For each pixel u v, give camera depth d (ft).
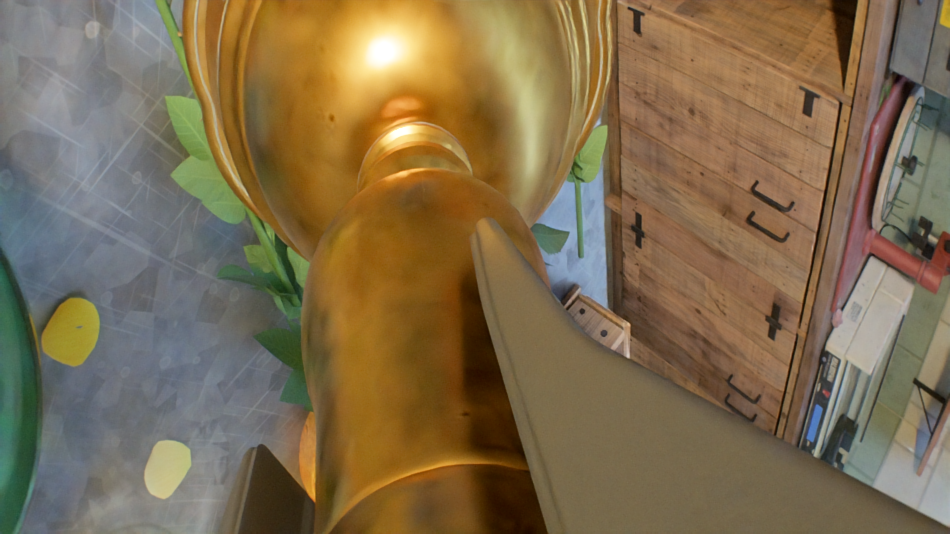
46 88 0.947
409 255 0.250
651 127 6.994
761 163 6.072
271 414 1.540
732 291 7.177
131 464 1.291
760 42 5.699
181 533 1.448
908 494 7.933
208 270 1.291
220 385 1.403
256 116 0.378
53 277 1.052
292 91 0.353
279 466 0.269
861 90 4.919
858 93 4.953
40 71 0.931
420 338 0.228
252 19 0.383
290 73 0.353
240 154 0.435
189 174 1.132
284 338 1.427
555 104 0.397
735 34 5.821
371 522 0.186
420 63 0.343
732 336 7.514
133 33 1.027
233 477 1.514
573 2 0.423
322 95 0.347
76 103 0.992
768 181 6.103
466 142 0.364
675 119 6.674
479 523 0.178
